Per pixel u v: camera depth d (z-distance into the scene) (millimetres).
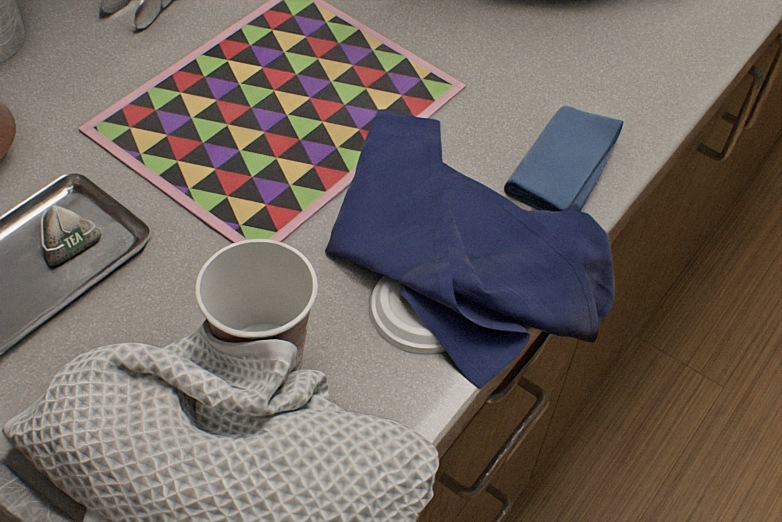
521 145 908
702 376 1865
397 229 821
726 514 1704
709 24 1024
